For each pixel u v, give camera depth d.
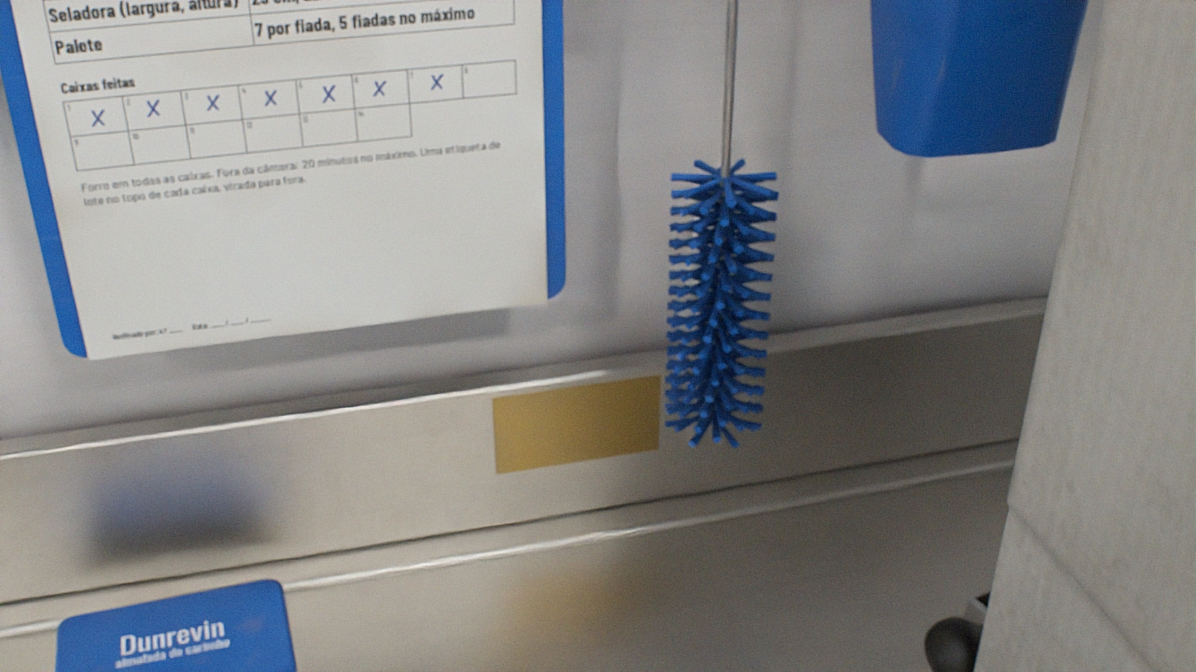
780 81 0.654
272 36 0.518
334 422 0.641
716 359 0.596
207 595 0.631
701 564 0.683
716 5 0.625
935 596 0.661
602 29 0.616
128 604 0.644
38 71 0.499
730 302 0.585
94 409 0.642
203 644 0.602
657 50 0.628
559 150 0.579
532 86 0.559
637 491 0.715
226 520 0.653
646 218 0.673
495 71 0.551
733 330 0.582
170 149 0.529
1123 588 0.432
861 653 0.626
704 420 0.615
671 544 0.697
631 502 0.718
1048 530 0.473
